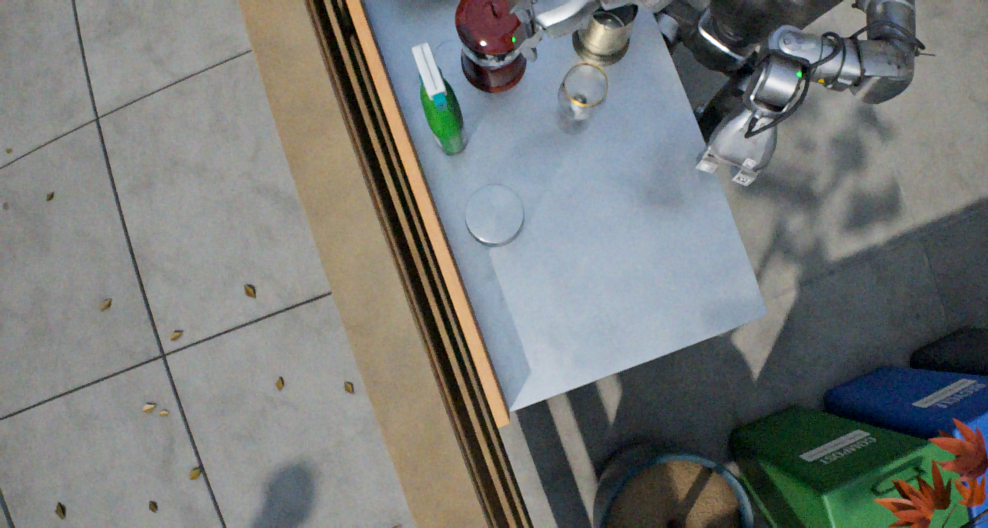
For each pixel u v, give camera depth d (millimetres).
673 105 963
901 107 1832
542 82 964
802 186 1821
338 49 1160
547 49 966
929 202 1819
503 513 1130
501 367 946
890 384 1602
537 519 1782
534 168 959
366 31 876
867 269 1811
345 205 863
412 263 1128
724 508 1440
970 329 1746
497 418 854
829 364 1799
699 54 1116
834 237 1815
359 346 855
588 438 1792
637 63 965
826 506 1133
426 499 847
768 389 1797
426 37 967
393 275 859
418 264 1293
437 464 848
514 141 960
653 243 954
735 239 954
